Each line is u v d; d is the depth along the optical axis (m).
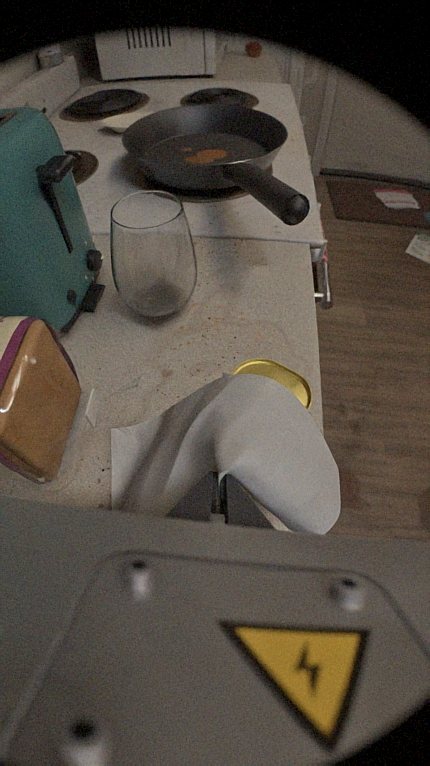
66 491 0.295
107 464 0.304
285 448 0.170
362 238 1.781
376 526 1.089
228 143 0.541
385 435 1.237
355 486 1.159
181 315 0.381
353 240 1.776
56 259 0.319
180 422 0.235
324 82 1.605
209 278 0.405
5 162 0.234
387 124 1.719
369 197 1.959
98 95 0.756
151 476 0.207
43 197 0.280
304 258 0.410
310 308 0.370
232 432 0.168
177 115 0.549
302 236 0.431
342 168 2.056
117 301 0.400
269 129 0.506
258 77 0.797
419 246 1.725
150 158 0.533
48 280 0.318
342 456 1.215
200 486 0.133
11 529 0.055
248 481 0.153
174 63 0.773
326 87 1.620
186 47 0.726
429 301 1.531
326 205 1.951
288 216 0.305
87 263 0.374
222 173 0.439
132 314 0.388
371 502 1.128
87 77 0.920
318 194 2.015
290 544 0.056
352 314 1.524
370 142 1.858
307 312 0.368
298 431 0.191
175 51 0.741
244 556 0.052
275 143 0.493
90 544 0.053
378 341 1.441
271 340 0.354
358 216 1.865
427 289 1.569
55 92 0.732
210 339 0.361
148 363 0.353
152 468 0.215
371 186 2.021
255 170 0.353
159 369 0.348
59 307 0.346
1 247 0.265
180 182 0.464
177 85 0.785
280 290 0.387
